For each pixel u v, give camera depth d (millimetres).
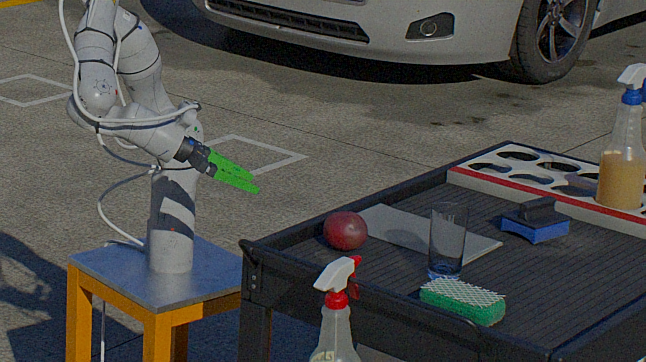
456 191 3035
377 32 6409
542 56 6717
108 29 2681
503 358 2318
